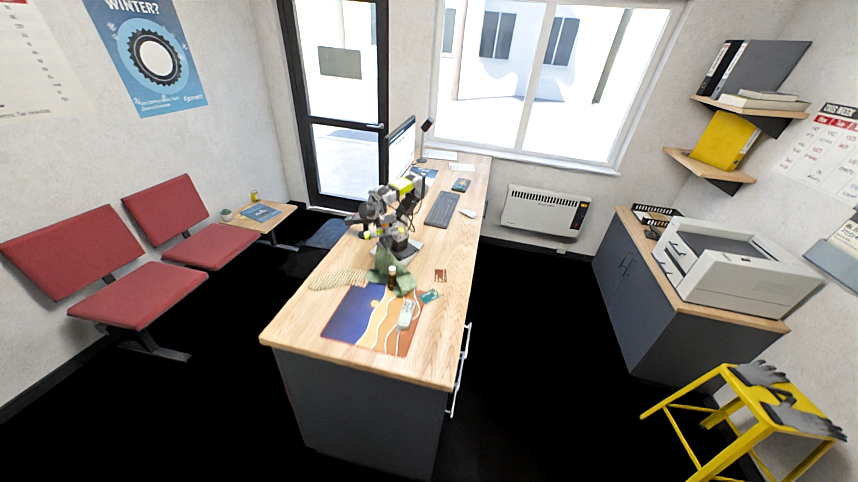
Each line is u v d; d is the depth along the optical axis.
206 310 2.276
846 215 1.462
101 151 1.778
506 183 2.899
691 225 1.810
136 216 1.939
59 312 1.746
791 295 1.533
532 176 2.809
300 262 2.801
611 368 2.134
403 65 2.542
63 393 1.761
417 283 1.328
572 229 2.895
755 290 1.557
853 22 1.615
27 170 1.537
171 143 2.129
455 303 1.249
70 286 1.682
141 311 1.695
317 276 1.315
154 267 1.980
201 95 2.273
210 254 2.123
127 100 1.852
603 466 1.640
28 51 1.481
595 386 2.012
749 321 1.606
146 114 1.954
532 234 3.127
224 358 1.975
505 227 3.151
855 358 1.343
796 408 1.323
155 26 1.930
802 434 1.253
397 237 1.415
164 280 1.893
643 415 1.839
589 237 3.009
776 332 1.614
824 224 1.535
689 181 2.513
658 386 2.039
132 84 1.862
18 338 1.624
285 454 1.572
